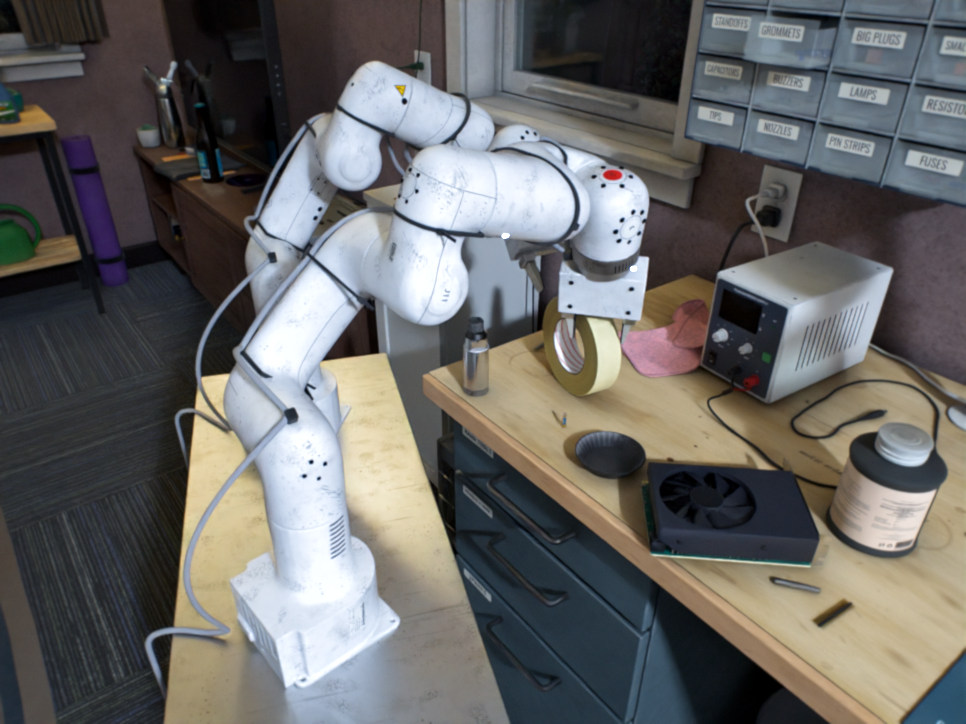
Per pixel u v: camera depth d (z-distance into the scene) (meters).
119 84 2.931
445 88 1.835
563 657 1.046
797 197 1.159
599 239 0.779
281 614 0.731
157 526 1.851
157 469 2.046
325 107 2.409
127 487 1.980
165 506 1.915
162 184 3.032
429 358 1.721
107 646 1.542
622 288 0.846
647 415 0.969
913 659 0.646
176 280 3.146
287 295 0.741
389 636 0.798
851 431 0.939
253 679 0.752
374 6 1.979
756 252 1.256
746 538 0.719
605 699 0.987
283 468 0.654
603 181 0.757
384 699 0.733
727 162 1.246
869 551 0.749
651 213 1.419
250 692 0.740
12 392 2.385
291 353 0.747
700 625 0.970
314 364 0.776
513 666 1.194
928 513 0.807
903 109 0.857
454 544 1.741
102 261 3.026
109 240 2.999
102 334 2.726
